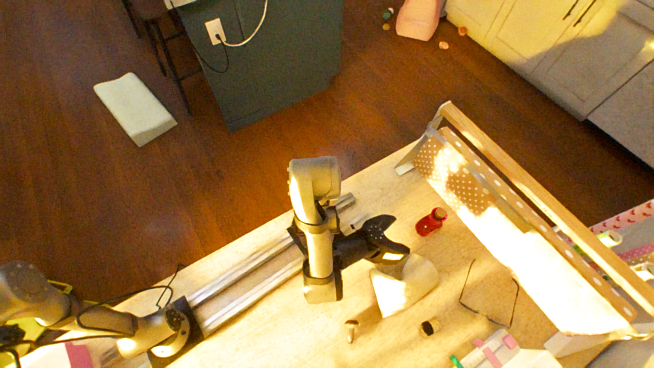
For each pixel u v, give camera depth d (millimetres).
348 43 2444
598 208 1753
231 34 1482
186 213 1750
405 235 914
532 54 2047
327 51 1916
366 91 2195
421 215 944
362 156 1930
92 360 763
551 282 712
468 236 912
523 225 730
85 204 1780
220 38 1425
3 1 2735
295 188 420
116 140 1998
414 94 2179
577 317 690
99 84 2071
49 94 2195
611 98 1768
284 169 1887
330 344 778
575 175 1858
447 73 2278
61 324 441
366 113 2098
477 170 808
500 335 764
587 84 1852
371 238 673
